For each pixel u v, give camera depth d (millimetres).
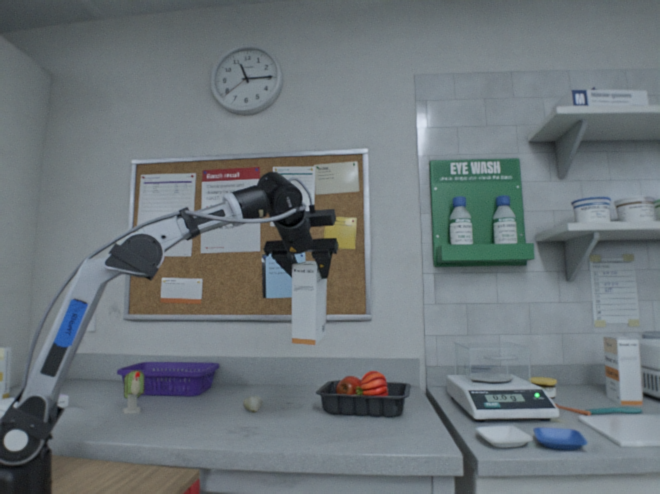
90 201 1493
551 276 1301
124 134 1514
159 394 1171
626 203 1167
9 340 1363
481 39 1429
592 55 1384
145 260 580
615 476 683
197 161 1460
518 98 1383
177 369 1365
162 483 652
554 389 1086
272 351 1363
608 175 1322
